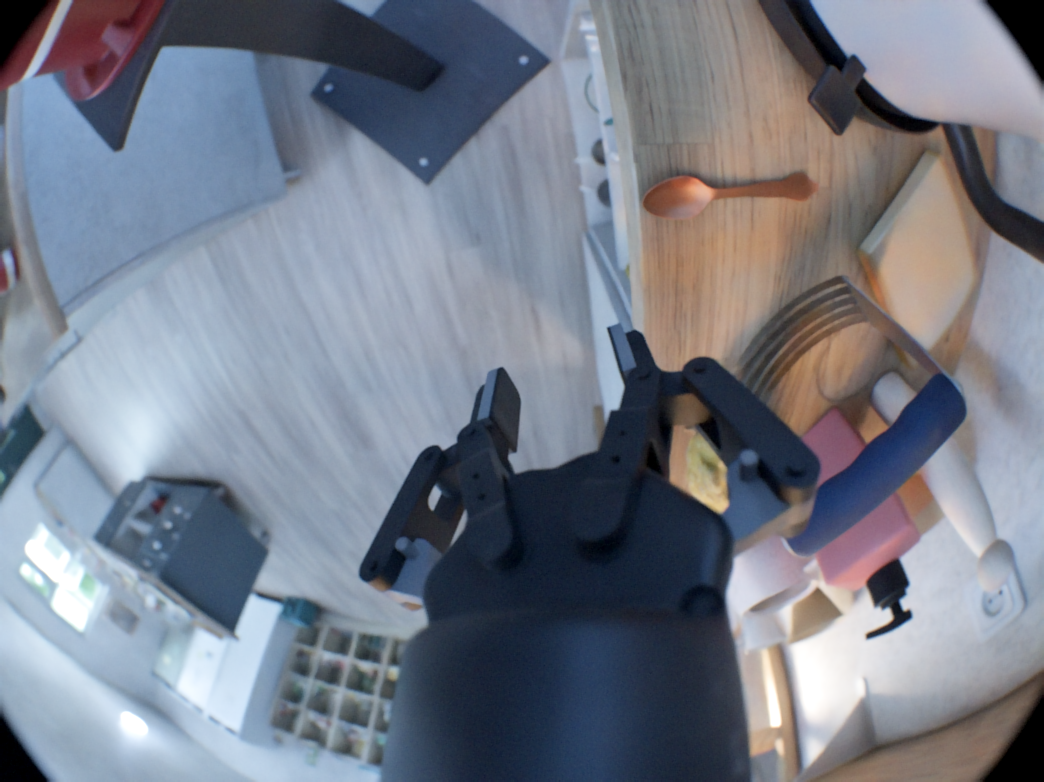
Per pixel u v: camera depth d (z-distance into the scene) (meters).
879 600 0.147
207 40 0.160
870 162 0.130
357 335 1.280
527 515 0.099
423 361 1.331
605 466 0.092
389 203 0.996
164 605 1.559
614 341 0.145
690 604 0.062
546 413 1.438
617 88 0.145
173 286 1.160
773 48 0.108
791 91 0.121
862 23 0.051
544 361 1.299
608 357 0.717
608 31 0.123
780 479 0.070
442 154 0.896
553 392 1.376
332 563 2.498
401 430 1.547
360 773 2.176
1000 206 0.052
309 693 2.654
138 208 0.403
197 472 2.005
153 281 1.140
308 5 0.231
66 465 2.072
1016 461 0.110
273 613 3.184
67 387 1.702
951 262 0.134
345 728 2.360
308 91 0.766
